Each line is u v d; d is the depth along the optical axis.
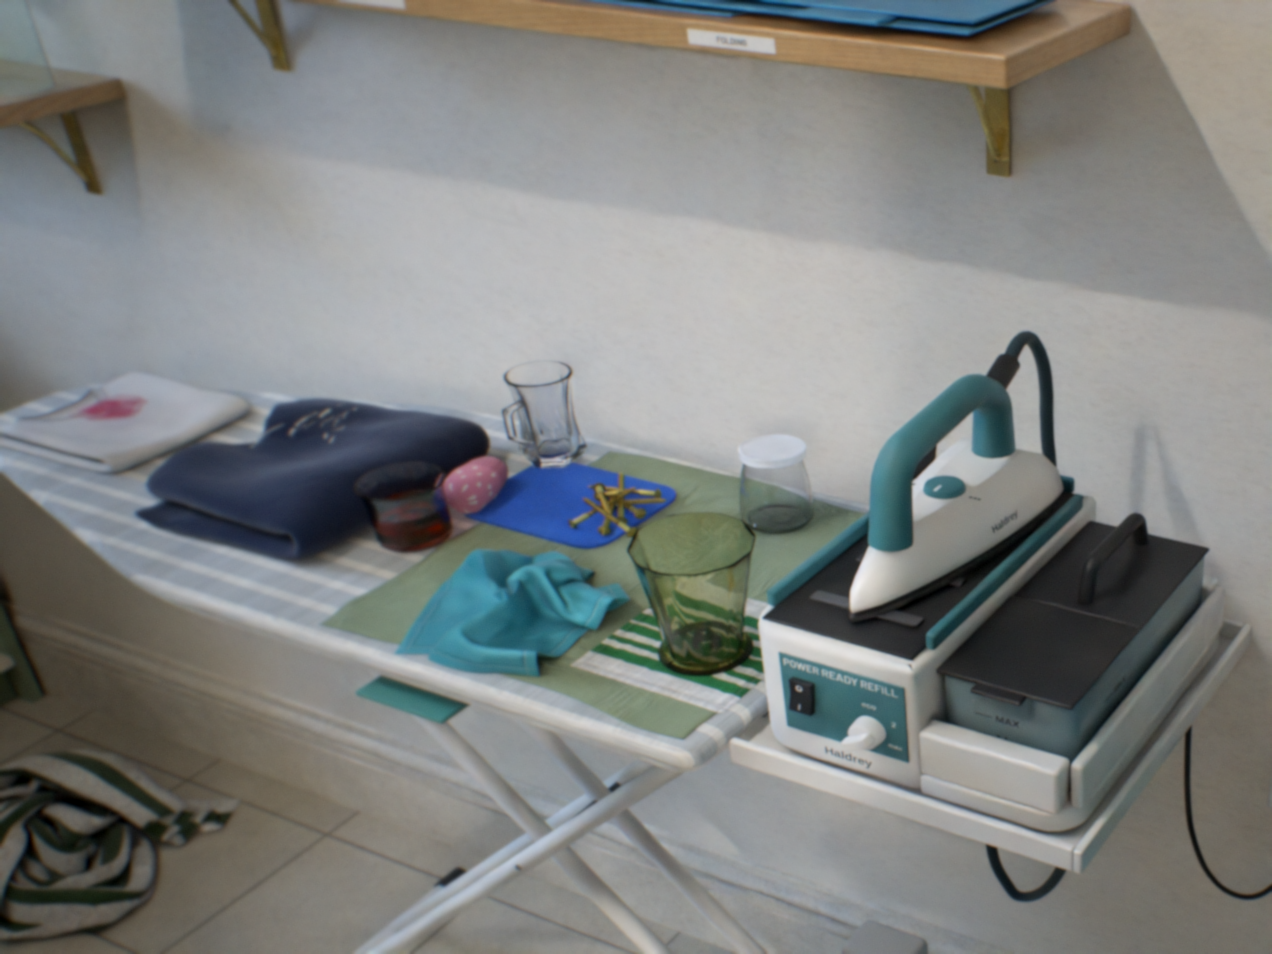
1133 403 1.460
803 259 1.541
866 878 2.010
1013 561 1.251
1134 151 1.328
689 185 1.556
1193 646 1.308
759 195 1.525
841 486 1.676
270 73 1.731
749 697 1.288
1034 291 1.444
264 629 1.397
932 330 1.517
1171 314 1.394
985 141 1.386
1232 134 1.283
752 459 1.476
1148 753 1.238
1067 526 1.337
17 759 2.568
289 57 1.706
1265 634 1.531
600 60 1.525
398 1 1.318
